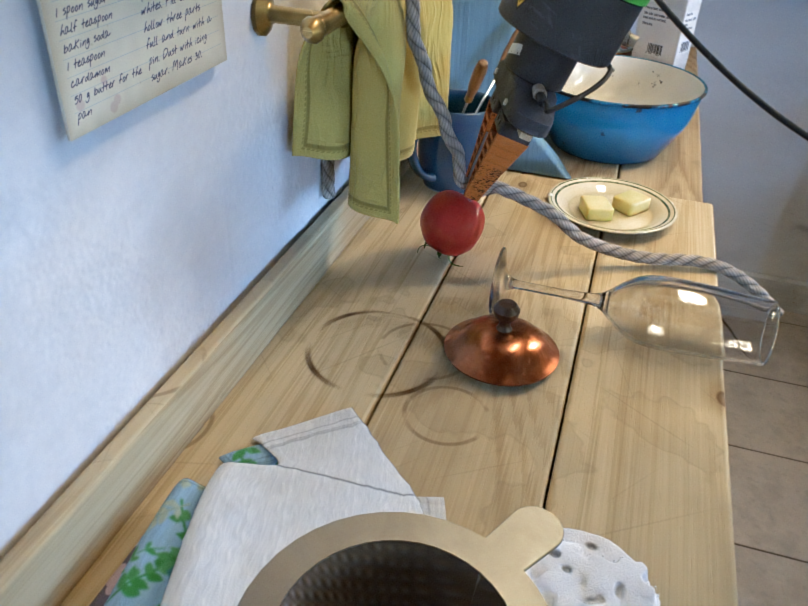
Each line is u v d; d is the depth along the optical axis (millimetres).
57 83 335
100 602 389
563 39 554
